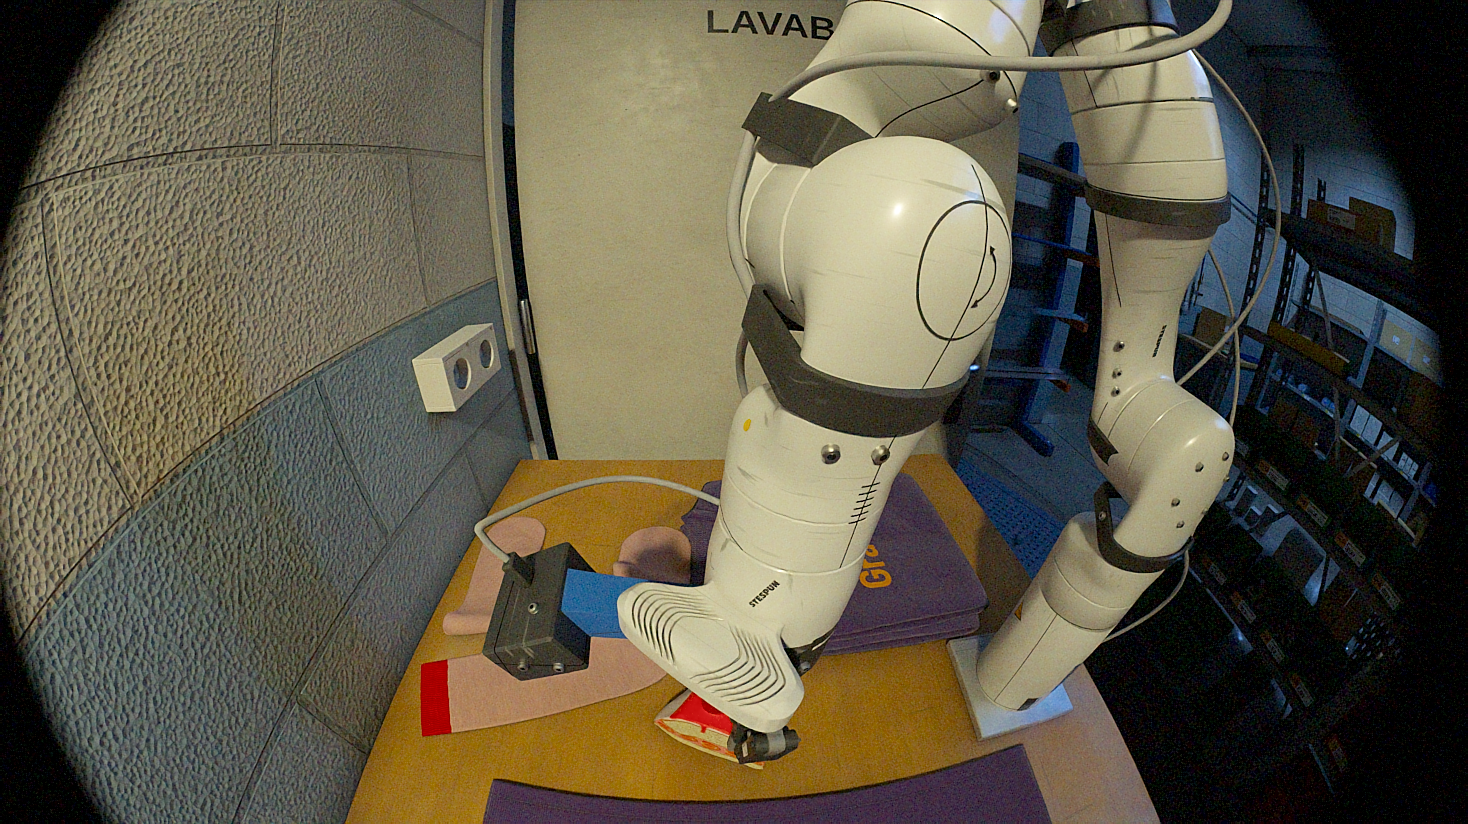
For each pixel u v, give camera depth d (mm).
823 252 94
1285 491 441
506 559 193
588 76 518
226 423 172
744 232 133
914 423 119
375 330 346
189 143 91
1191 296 2033
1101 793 186
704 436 846
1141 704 781
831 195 90
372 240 322
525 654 170
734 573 171
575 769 283
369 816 189
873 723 320
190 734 78
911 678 359
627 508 615
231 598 156
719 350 759
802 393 112
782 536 150
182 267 118
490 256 587
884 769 277
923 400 111
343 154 250
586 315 722
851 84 110
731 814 249
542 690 351
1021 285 2133
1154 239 128
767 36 490
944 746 285
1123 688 867
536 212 628
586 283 694
